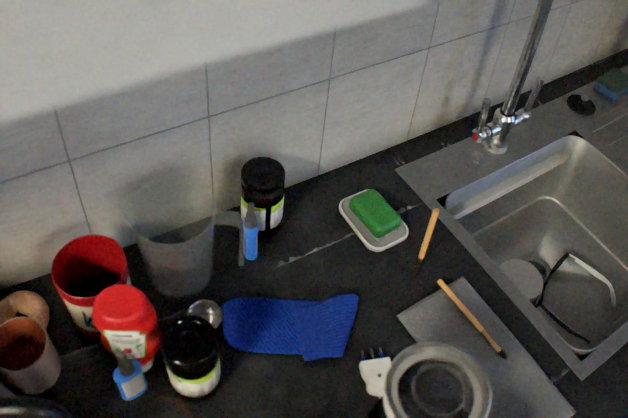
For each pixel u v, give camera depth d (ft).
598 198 3.472
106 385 2.298
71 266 2.480
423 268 2.775
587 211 3.577
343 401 2.259
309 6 1.012
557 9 3.446
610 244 3.438
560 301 3.194
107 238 2.436
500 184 3.381
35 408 1.579
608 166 3.353
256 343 2.460
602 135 3.516
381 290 2.683
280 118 2.826
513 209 3.731
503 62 3.497
